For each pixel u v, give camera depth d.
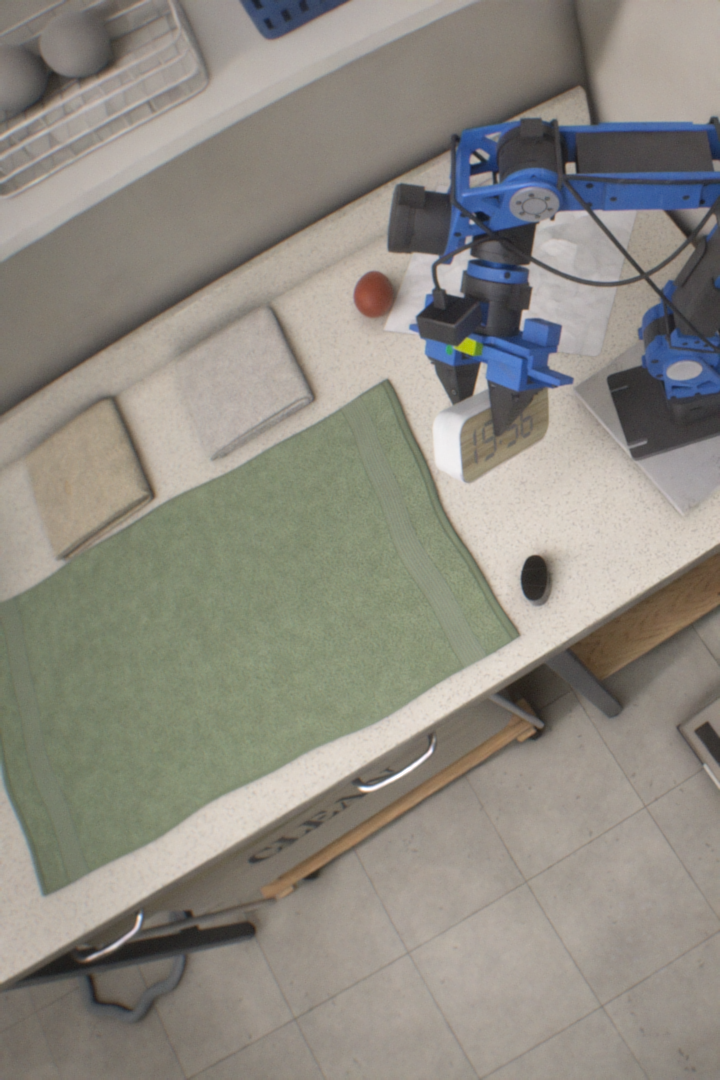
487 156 1.278
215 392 1.150
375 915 1.684
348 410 1.155
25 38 0.760
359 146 1.158
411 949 1.655
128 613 1.044
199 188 1.047
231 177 1.066
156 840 0.929
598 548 1.070
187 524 1.094
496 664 1.014
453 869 1.724
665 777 1.796
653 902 1.690
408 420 1.151
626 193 0.701
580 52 1.255
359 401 1.160
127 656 1.020
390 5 0.777
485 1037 1.581
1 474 1.140
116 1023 1.576
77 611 1.046
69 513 1.083
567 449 1.126
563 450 1.125
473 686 1.004
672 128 0.722
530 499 1.099
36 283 0.991
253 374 1.159
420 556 1.068
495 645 1.018
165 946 1.354
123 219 1.008
